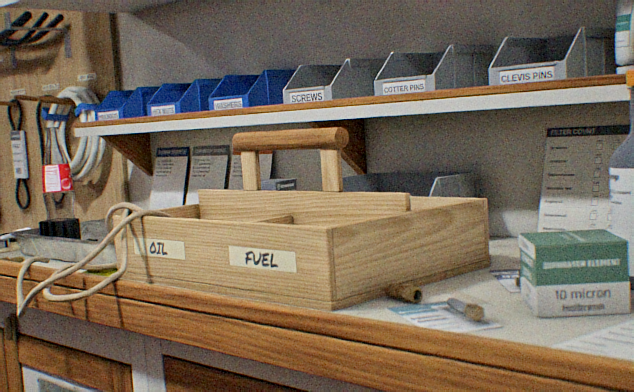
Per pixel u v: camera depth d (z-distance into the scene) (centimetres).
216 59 174.1
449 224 99.8
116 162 204.6
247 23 166.1
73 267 106.0
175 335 93.7
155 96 168.8
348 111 127.1
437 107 115.4
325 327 76.6
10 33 210.1
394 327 70.8
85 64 209.8
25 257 141.6
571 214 117.6
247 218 115.8
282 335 80.9
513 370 63.0
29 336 127.5
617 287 77.5
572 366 59.3
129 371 107.7
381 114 122.6
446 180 123.9
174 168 186.5
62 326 119.2
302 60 156.4
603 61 109.3
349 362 74.9
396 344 70.7
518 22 123.8
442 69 118.6
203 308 89.5
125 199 203.8
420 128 138.7
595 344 68.2
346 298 88.2
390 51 141.4
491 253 115.4
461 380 66.3
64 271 105.8
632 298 83.8
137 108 176.5
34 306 117.5
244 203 115.9
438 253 98.5
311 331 78.0
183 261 104.1
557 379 60.5
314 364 78.1
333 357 76.2
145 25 190.7
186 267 103.8
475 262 103.6
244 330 84.9
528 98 105.4
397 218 93.4
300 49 156.4
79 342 116.2
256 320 83.5
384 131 144.2
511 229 128.5
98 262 125.8
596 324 74.8
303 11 154.8
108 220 117.0
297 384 85.0
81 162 202.1
